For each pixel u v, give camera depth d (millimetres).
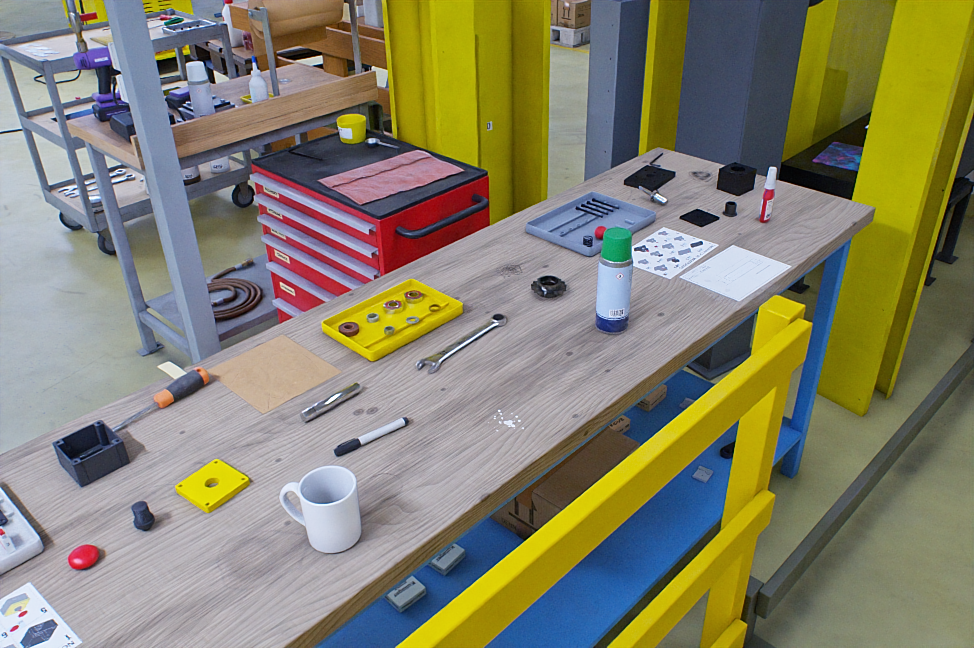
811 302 3425
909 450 2653
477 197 2467
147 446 1384
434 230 2310
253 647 1052
